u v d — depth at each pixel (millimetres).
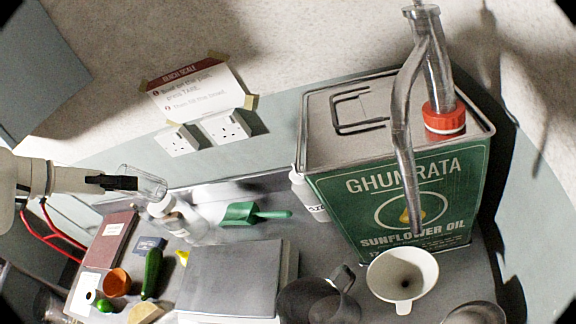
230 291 506
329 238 629
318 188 348
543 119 209
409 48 477
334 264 569
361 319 445
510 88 266
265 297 472
